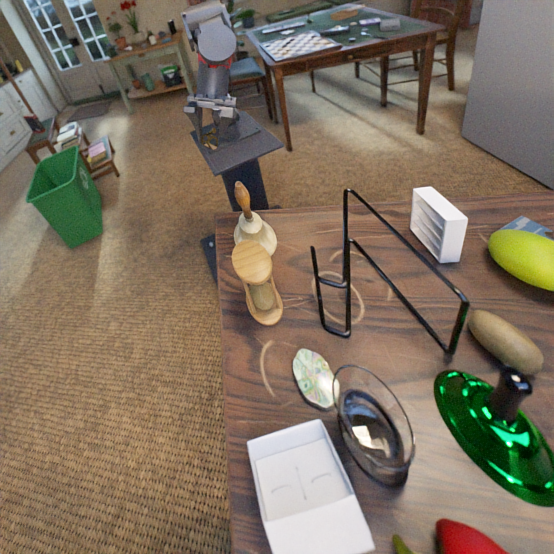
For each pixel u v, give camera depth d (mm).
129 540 649
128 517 678
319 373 300
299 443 260
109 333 1066
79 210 1436
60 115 3646
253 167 790
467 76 1776
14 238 1735
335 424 274
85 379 958
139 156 2139
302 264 416
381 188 1258
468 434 238
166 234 1400
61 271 1397
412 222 404
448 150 1327
